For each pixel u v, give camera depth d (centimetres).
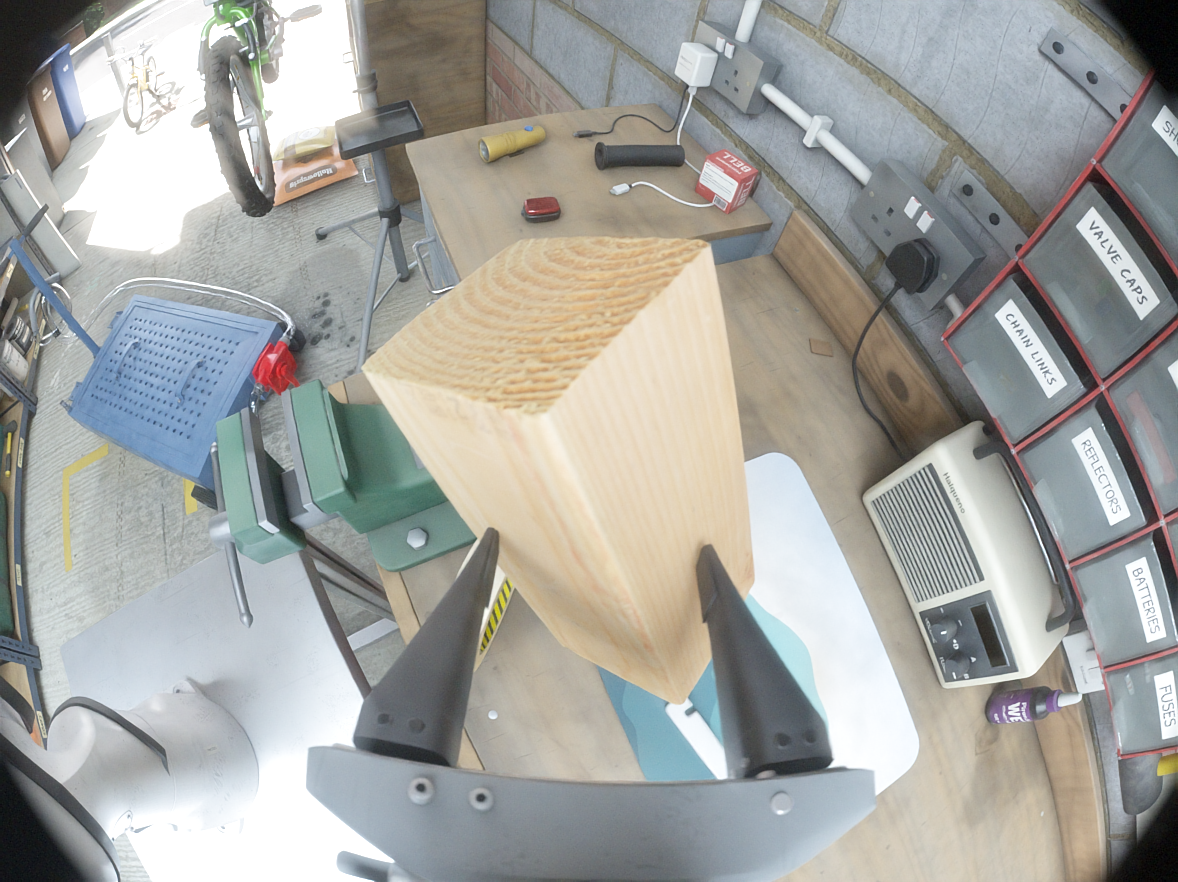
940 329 49.1
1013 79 26.7
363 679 49.0
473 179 63.5
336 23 286.0
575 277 16.2
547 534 16.5
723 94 59.6
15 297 134.9
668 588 19.2
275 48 82.4
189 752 30.4
